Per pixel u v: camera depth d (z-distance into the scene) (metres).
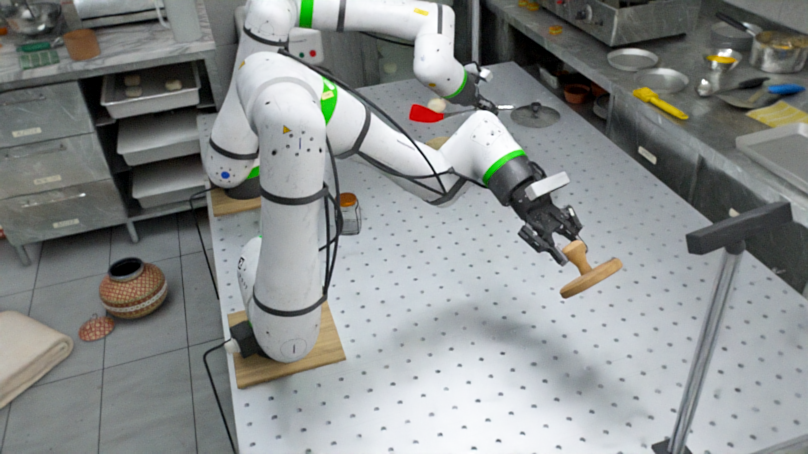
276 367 1.440
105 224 2.935
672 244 1.741
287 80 1.085
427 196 1.403
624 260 1.697
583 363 1.423
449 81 1.780
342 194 1.826
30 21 2.686
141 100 2.758
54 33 2.778
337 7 1.718
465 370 1.423
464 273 1.686
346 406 1.360
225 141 1.704
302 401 1.376
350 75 3.277
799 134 1.856
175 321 2.630
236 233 1.879
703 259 1.685
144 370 2.424
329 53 3.633
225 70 3.501
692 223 1.812
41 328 2.493
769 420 1.283
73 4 2.716
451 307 1.586
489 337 1.499
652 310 1.544
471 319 1.549
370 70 2.960
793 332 1.467
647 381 1.375
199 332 2.572
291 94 1.043
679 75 2.193
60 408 2.298
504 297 1.606
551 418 1.311
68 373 2.430
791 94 2.064
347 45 3.183
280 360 1.244
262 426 1.329
